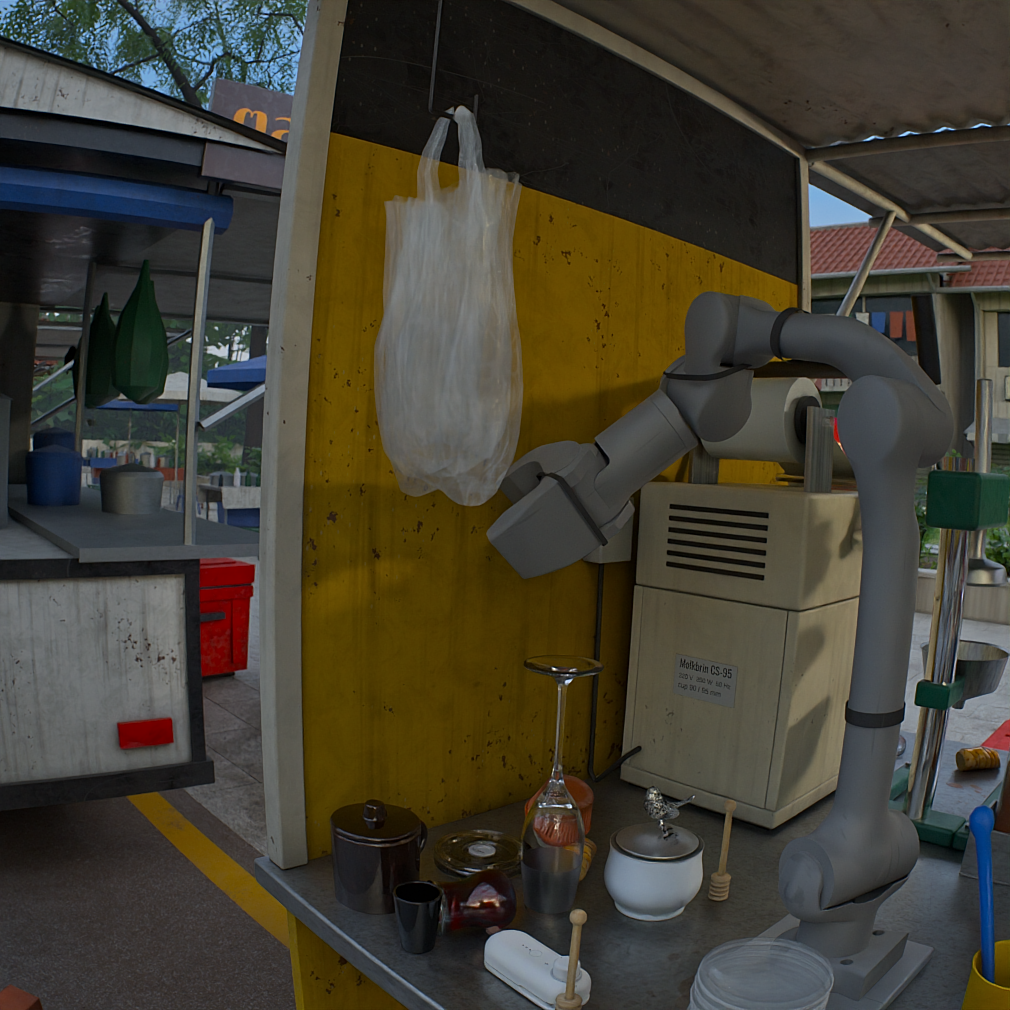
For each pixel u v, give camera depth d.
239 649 4.299
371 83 0.810
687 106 1.176
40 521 2.455
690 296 1.194
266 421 0.781
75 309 4.300
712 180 1.223
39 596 1.886
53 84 1.666
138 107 1.835
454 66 0.881
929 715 0.877
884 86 1.108
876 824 0.586
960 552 0.863
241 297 4.124
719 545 0.986
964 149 1.326
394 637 0.881
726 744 0.972
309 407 0.797
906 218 1.775
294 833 0.793
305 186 0.763
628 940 0.691
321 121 0.766
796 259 1.406
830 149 1.372
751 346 0.737
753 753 0.944
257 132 2.071
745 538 0.960
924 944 0.638
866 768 0.588
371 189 0.824
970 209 1.742
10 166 1.741
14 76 1.589
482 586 0.960
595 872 0.832
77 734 1.957
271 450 0.772
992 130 1.142
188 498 2.178
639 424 0.800
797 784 0.949
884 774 0.587
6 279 3.348
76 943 1.688
